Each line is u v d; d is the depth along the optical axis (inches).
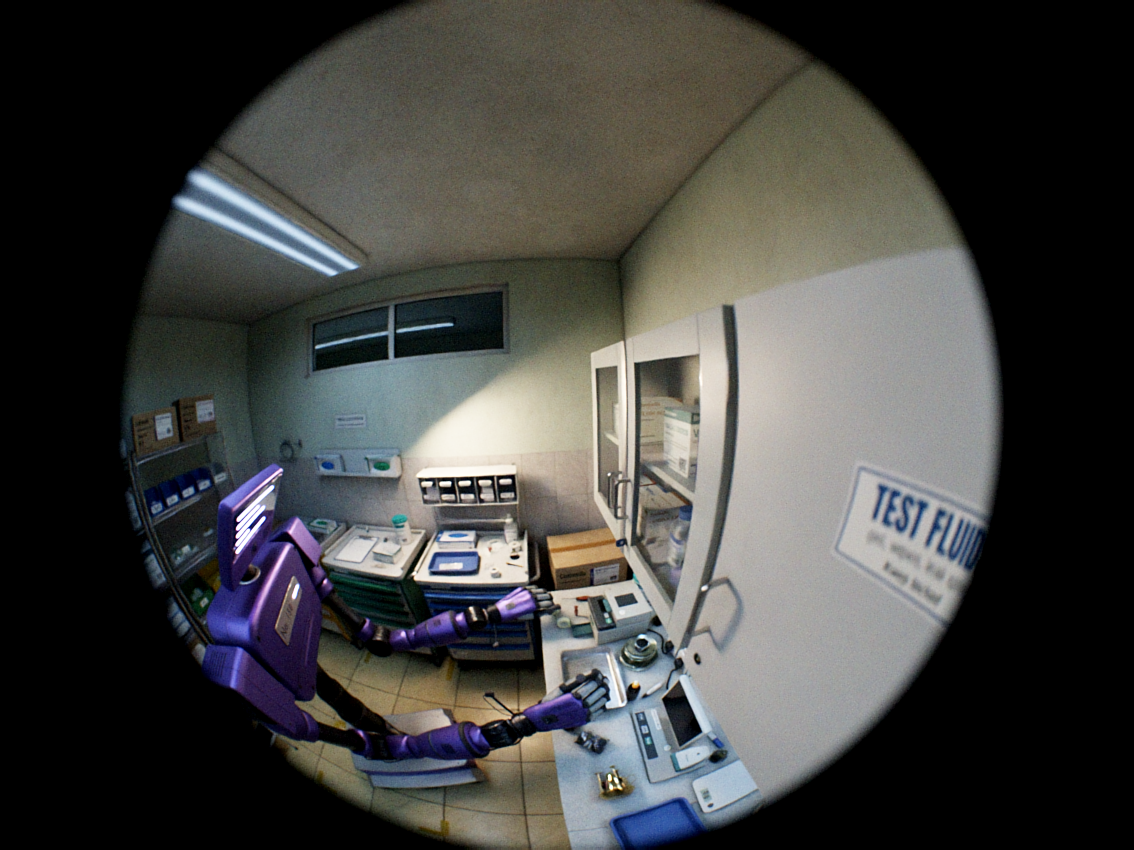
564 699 18.33
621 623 33.46
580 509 69.45
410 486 63.84
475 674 50.64
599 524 70.67
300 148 9.39
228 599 6.82
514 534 60.89
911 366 2.79
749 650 7.99
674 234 35.53
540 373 64.03
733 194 20.52
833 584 4.89
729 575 11.18
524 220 42.16
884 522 3.50
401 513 64.43
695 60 6.57
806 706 2.84
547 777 19.62
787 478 8.23
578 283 62.18
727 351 12.01
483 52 7.29
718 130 16.01
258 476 14.62
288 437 57.37
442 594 46.25
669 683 23.93
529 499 67.60
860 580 3.78
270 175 9.72
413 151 19.45
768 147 12.30
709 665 10.66
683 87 10.92
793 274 16.64
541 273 60.93
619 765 11.79
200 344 26.81
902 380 3.19
